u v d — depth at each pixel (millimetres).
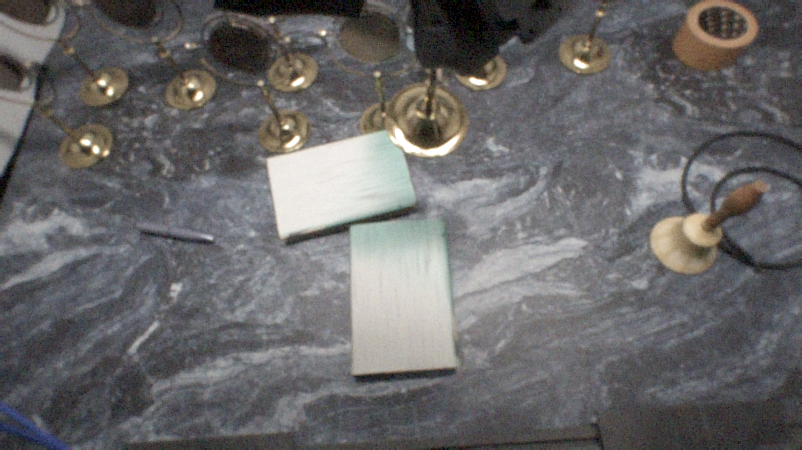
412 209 643
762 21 753
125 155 715
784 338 546
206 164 699
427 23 242
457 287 596
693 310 566
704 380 532
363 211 623
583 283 588
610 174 651
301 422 539
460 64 226
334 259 622
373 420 535
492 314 578
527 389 539
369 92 739
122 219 668
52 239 661
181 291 616
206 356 578
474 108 714
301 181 641
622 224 619
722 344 547
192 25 828
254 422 542
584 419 522
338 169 645
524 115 703
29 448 544
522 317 575
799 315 556
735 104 688
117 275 631
